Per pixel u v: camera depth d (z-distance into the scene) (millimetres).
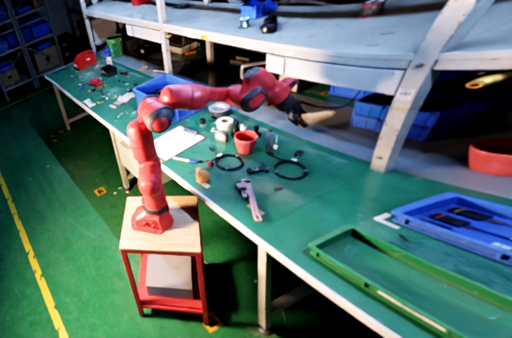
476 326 1097
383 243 1231
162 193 1628
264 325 1785
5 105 5523
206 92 1375
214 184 1703
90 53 3548
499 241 1256
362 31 1504
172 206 1857
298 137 1809
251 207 1513
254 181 1646
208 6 2431
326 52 1468
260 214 1482
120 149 2647
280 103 1417
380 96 1746
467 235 1272
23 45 5365
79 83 3294
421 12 1488
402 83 1327
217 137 1958
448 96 1700
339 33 1549
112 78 3159
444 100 1638
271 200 1528
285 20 1839
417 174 1481
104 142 3765
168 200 1901
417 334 1088
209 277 2152
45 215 3060
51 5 6463
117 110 2623
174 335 1934
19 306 2375
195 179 1769
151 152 1503
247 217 1490
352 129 1757
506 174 1430
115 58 3568
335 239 1286
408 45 1328
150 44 3328
